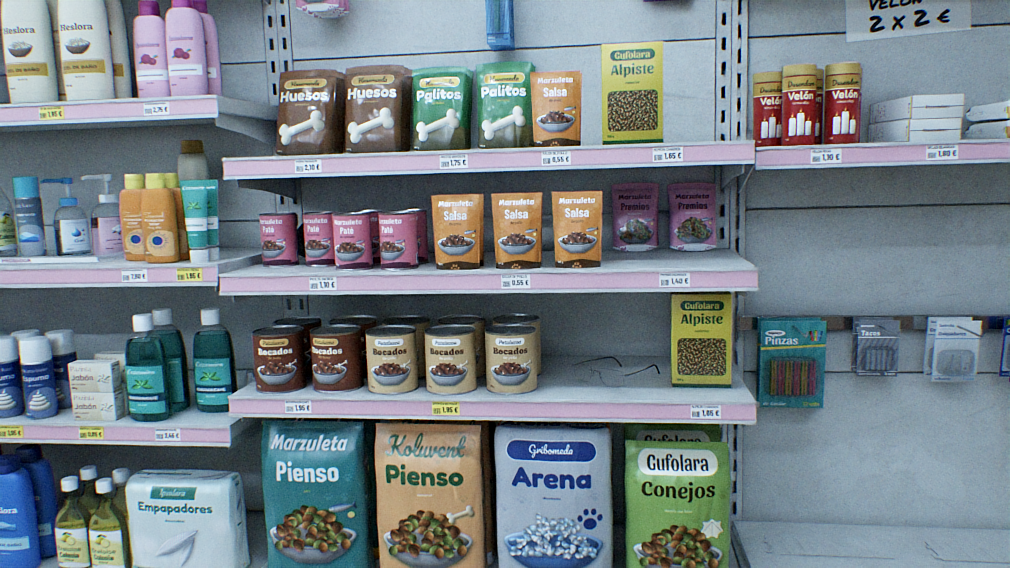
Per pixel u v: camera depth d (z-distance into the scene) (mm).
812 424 1760
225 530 1617
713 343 1485
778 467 1783
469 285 1447
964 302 1680
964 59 1616
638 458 1501
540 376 1620
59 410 1693
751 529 1719
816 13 1642
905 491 1752
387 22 1756
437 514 1532
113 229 1693
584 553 1505
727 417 1415
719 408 1416
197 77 1540
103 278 1546
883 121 1575
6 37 1574
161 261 1544
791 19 1651
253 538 1818
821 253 1707
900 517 1761
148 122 1749
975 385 1701
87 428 1598
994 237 1655
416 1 1741
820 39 1648
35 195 1727
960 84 1623
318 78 1701
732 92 1675
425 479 1522
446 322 1628
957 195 1653
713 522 1472
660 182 1722
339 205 1829
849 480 1766
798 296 1726
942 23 1611
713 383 1495
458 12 1732
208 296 1905
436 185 1791
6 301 1982
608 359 1749
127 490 1640
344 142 1807
